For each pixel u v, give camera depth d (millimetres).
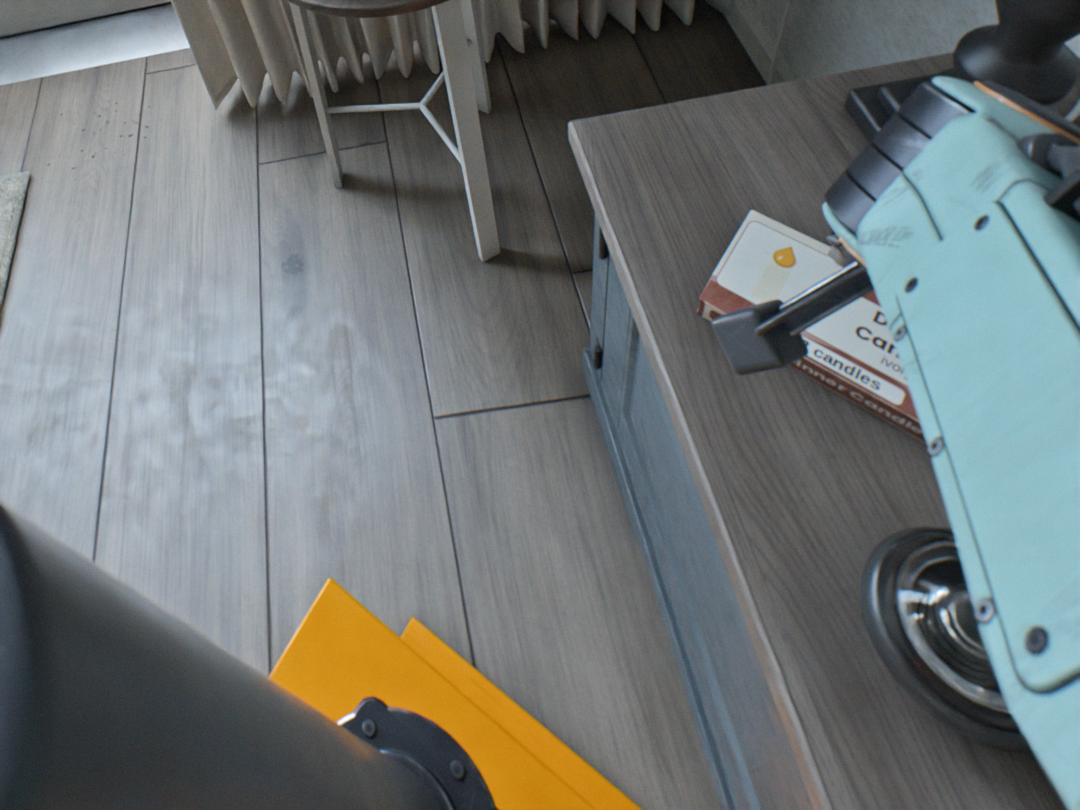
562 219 1342
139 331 1367
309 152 1549
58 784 72
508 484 1093
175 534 1140
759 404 601
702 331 645
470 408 1170
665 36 1556
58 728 73
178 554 1121
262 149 1578
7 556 78
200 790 100
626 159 764
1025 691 118
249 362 1289
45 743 70
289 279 1374
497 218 1368
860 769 464
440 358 1228
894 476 554
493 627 991
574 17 1535
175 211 1521
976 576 136
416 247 1364
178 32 1860
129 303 1408
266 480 1163
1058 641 117
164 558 1122
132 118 1710
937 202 209
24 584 77
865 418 580
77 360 1355
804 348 348
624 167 759
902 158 232
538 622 985
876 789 457
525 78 1559
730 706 730
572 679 942
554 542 1037
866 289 341
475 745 488
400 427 1173
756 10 1450
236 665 142
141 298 1410
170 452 1219
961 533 144
